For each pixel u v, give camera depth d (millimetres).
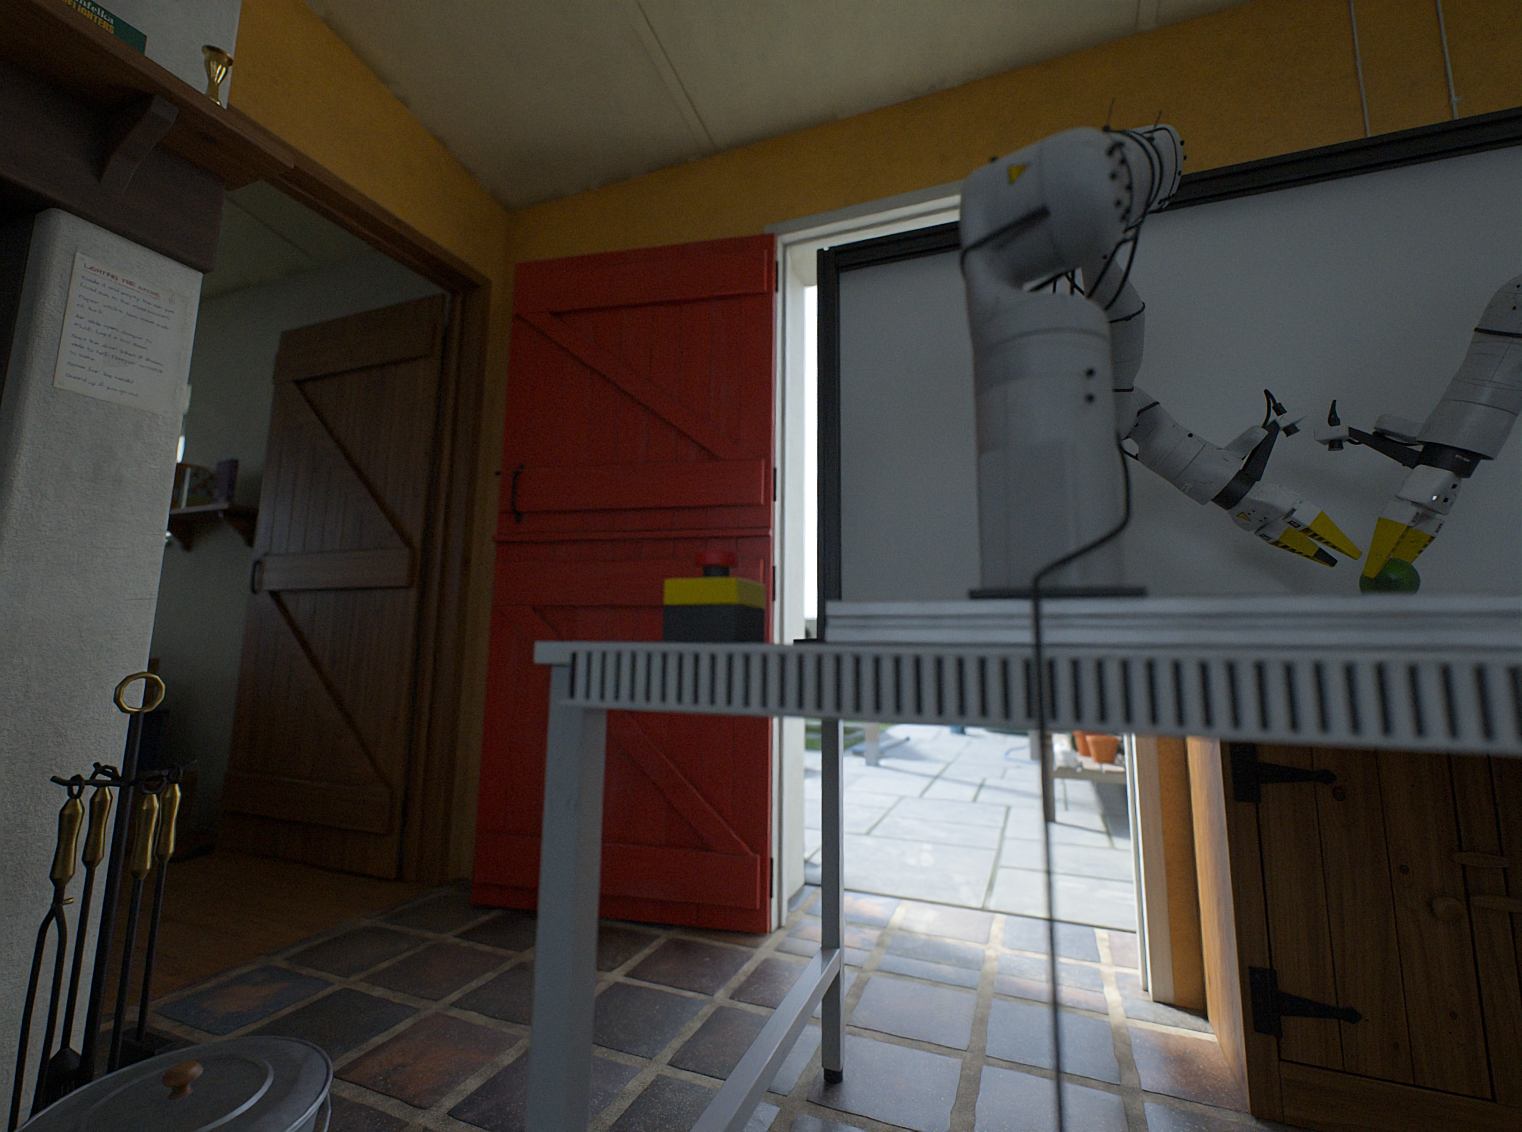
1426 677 335
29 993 807
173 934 1757
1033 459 453
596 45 1916
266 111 1752
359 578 2378
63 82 997
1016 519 455
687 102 2058
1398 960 1077
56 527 998
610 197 2380
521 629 2039
